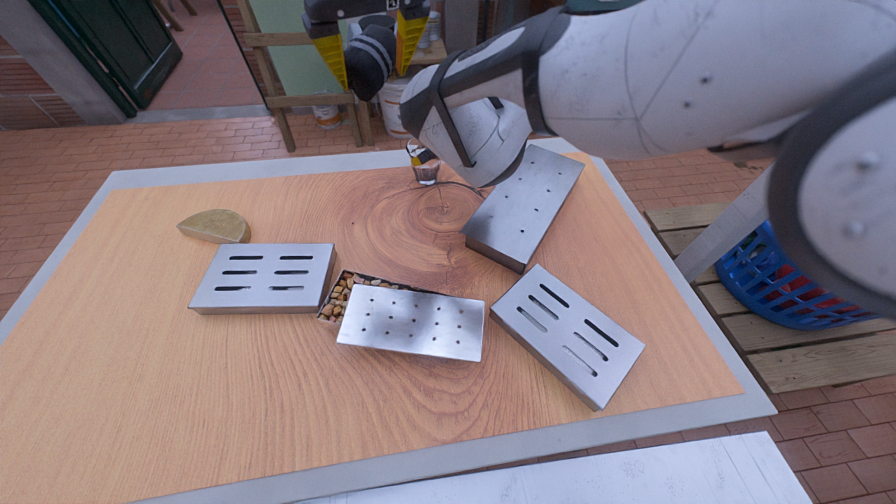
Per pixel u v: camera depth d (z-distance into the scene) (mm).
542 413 473
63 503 405
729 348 540
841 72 151
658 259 648
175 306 566
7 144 2027
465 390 490
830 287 124
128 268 612
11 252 1540
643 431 463
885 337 874
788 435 1132
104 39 2042
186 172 781
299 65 2043
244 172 785
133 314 556
